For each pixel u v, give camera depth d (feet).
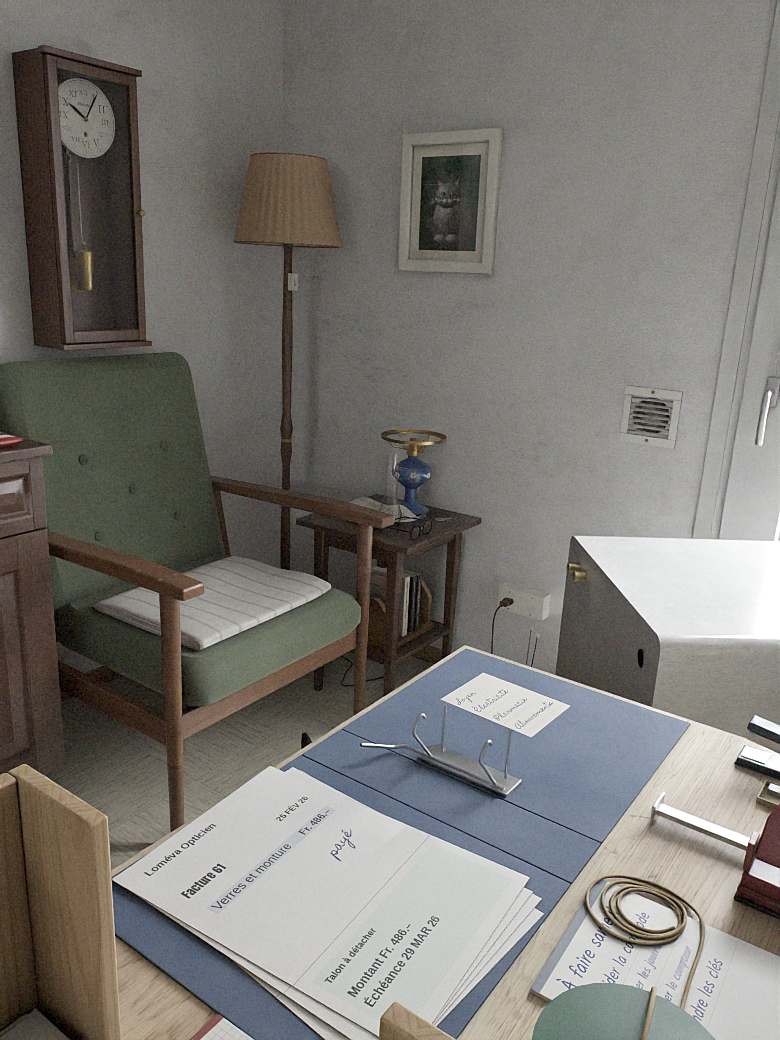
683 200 6.657
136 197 7.034
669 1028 1.616
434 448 8.553
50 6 6.584
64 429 6.814
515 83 7.260
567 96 7.022
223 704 6.243
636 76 6.670
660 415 7.195
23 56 6.326
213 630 6.168
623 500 7.476
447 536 7.777
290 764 2.932
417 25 7.687
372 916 2.246
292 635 6.554
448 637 8.608
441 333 8.220
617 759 3.056
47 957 1.695
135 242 7.118
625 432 7.309
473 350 8.051
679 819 2.672
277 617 6.674
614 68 6.755
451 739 3.136
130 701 6.075
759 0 6.070
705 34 6.320
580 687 3.582
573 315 7.390
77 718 7.726
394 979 2.049
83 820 1.496
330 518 8.015
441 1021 1.952
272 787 2.781
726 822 2.739
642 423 7.302
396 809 2.714
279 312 9.360
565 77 6.999
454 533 7.875
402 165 7.969
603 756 3.071
